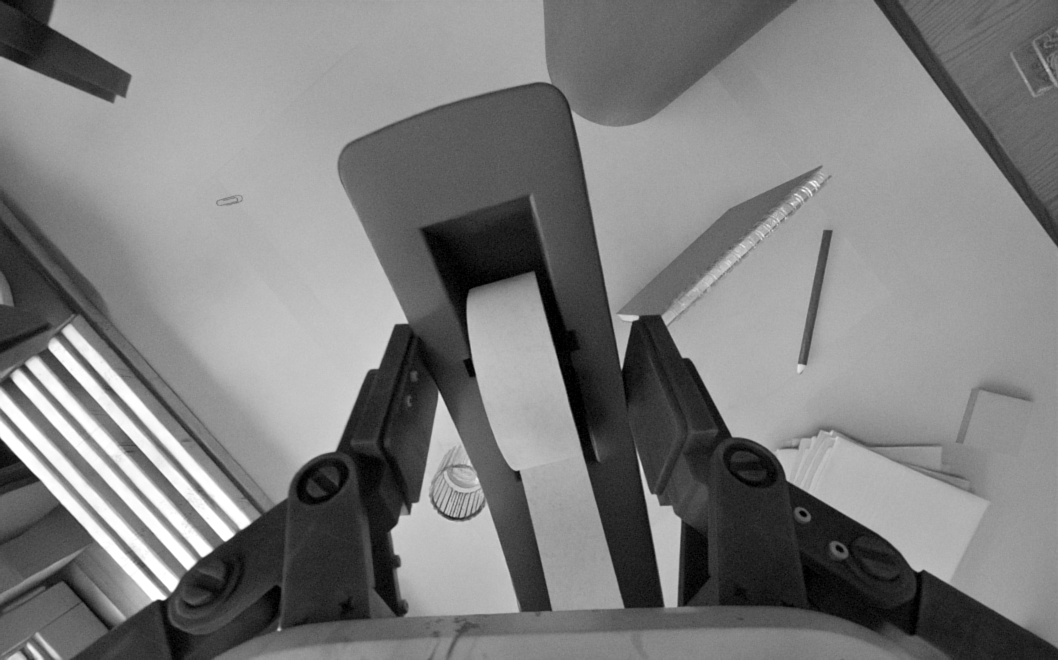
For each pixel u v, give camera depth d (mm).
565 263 93
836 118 444
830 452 442
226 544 68
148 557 430
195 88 440
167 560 436
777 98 443
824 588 66
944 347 460
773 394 462
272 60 439
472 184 82
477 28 438
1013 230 452
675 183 448
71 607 1224
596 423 115
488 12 437
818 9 438
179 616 60
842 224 451
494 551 473
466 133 77
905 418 465
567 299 98
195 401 461
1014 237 453
